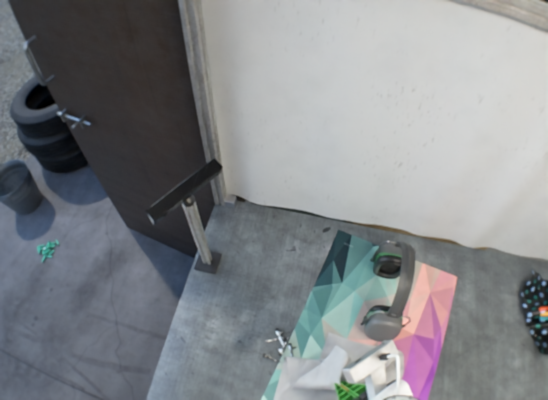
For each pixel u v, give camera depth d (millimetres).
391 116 671
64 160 2035
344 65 600
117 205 1698
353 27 534
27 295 1662
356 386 606
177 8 646
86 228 1918
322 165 839
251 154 858
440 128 665
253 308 856
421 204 876
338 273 913
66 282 1723
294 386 683
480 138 649
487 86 553
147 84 873
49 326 1579
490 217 832
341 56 586
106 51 827
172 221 1543
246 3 539
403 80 597
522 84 525
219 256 920
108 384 1447
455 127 651
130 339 1579
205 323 829
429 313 850
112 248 1854
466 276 909
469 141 664
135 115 1008
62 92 1071
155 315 1656
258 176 923
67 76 984
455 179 763
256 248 950
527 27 440
